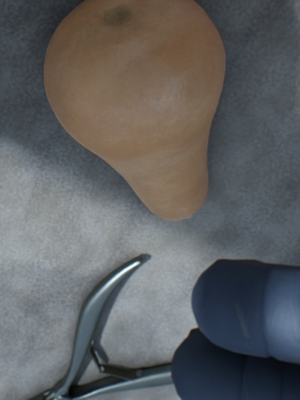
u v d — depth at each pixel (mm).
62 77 213
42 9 257
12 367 357
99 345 350
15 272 323
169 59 202
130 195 302
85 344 337
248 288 89
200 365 100
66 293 331
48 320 340
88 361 356
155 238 315
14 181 296
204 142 241
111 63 204
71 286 329
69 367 349
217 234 315
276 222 312
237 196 304
